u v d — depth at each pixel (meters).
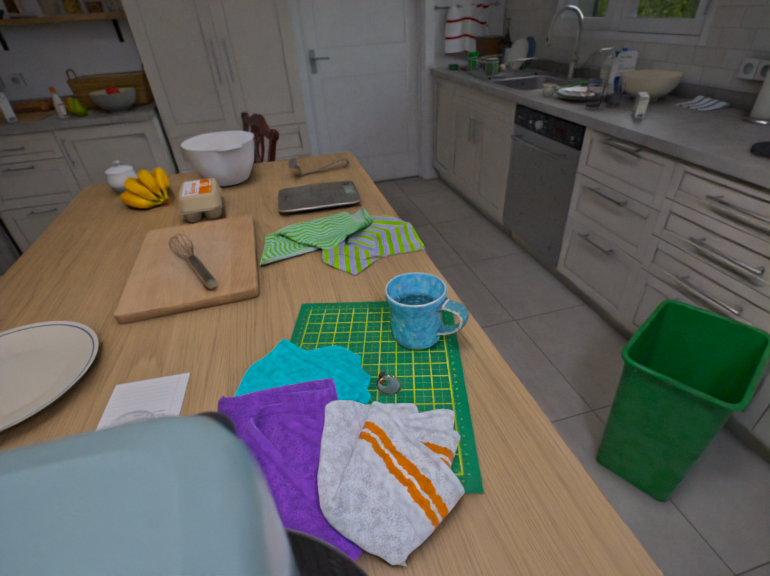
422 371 0.606
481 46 3.158
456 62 3.385
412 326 0.613
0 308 0.809
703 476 1.388
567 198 2.059
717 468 1.408
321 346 0.663
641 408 1.212
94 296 0.826
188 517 0.099
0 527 0.099
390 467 0.430
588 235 1.960
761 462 1.417
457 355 0.629
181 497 0.103
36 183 2.557
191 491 0.105
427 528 0.404
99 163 2.587
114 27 2.715
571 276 2.146
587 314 2.120
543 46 2.911
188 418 0.132
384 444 0.446
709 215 1.372
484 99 2.671
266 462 0.435
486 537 0.417
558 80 2.614
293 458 0.443
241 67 2.614
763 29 1.637
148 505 0.101
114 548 0.093
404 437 0.462
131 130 2.531
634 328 1.788
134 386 0.615
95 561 0.091
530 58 2.726
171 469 0.109
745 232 1.277
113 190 1.340
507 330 2.053
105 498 0.103
